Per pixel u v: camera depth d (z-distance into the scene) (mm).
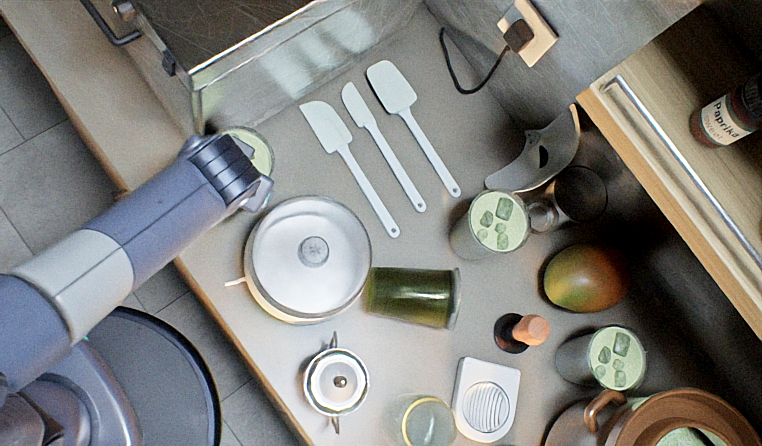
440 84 1134
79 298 507
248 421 1810
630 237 1073
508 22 997
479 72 1146
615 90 678
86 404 917
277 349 972
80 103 987
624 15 828
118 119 994
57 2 1013
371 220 1050
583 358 972
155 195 589
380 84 1092
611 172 1018
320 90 1080
